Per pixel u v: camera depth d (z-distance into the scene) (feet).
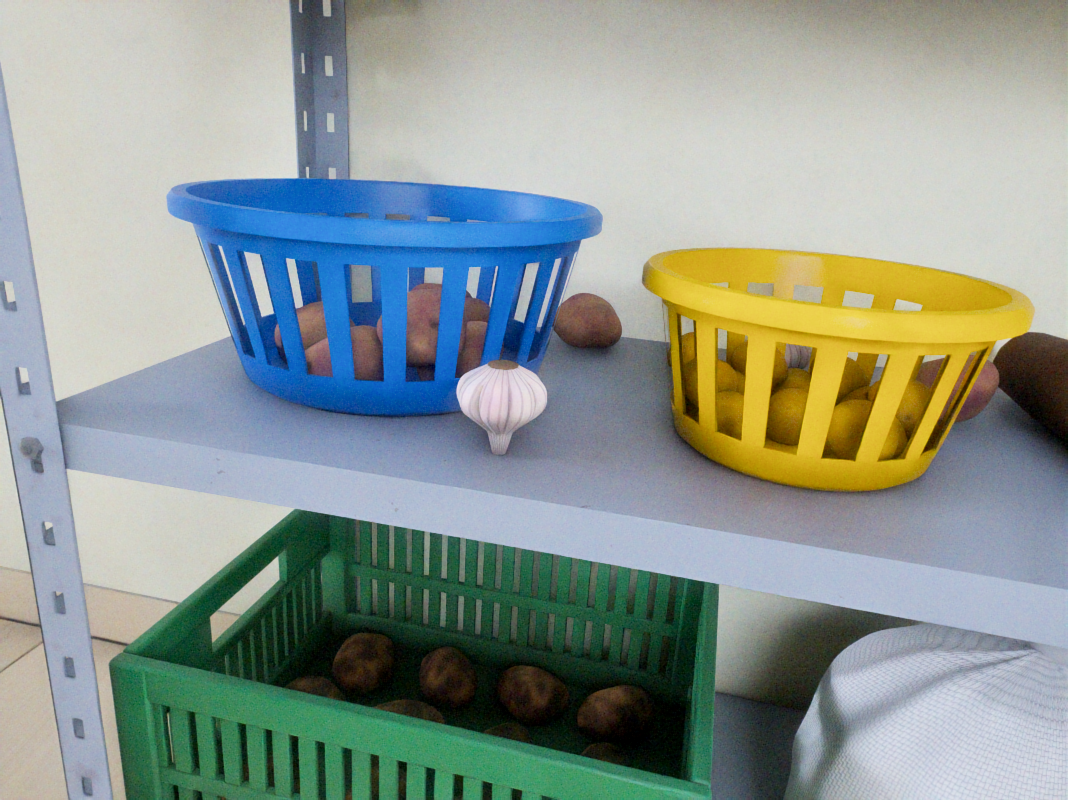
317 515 2.669
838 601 1.277
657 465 1.526
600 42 2.266
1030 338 1.960
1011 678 1.780
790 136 2.225
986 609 1.223
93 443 1.541
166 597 3.340
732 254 1.840
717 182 2.308
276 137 2.585
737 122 2.246
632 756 2.451
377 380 1.724
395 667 2.775
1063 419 1.715
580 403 1.845
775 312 1.271
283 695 1.757
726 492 1.429
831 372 1.316
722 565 1.305
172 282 2.851
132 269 2.873
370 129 2.503
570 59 2.299
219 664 2.241
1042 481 1.572
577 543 1.357
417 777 1.737
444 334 1.582
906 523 1.357
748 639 2.751
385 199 2.271
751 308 1.292
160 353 2.960
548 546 1.373
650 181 2.351
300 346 1.589
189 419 1.602
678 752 2.479
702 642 2.038
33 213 2.898
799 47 2.152
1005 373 1.965
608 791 1.611
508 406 1.429
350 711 1.722
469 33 2.343
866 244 2.266
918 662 1.884
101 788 1.833
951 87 2.099
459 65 2.378
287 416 1.650
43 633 1.719
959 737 1.711
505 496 1.362
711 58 2.210
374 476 1.413
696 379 1.647
